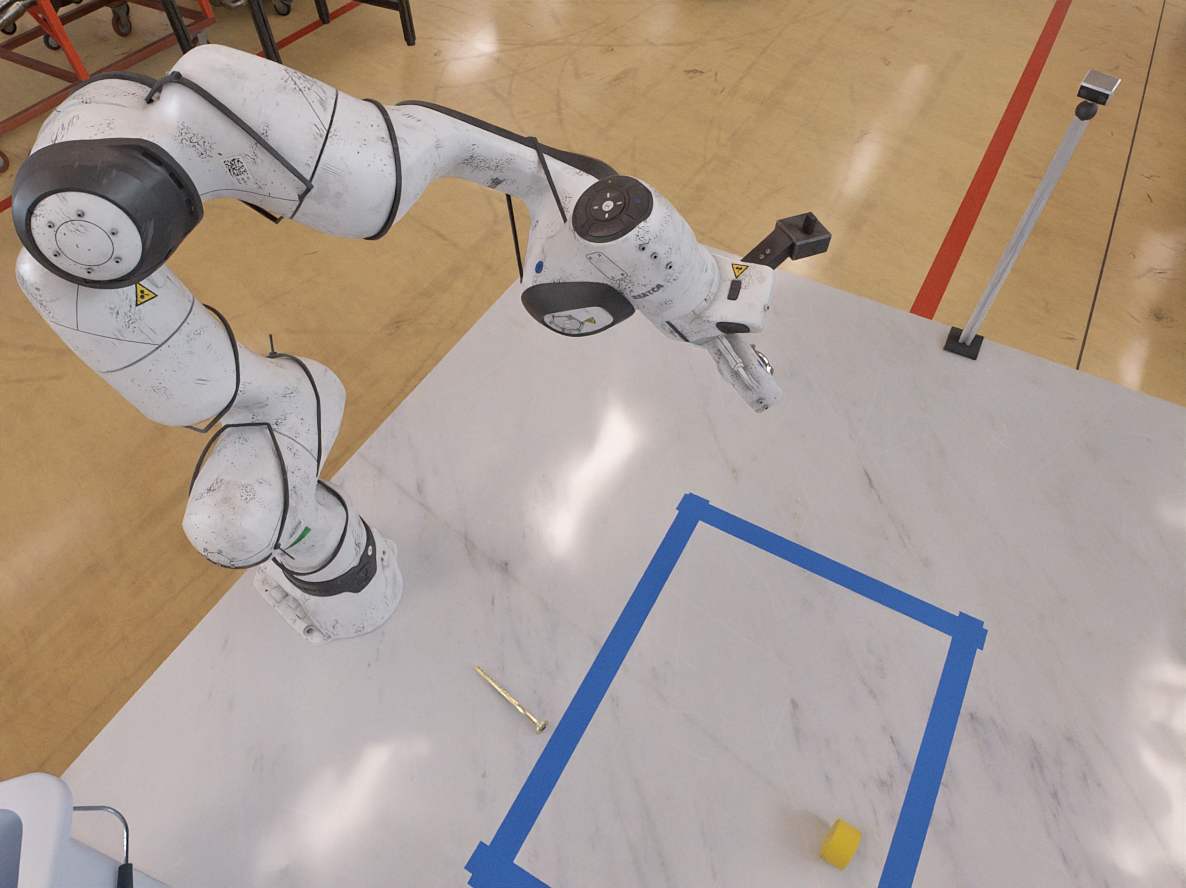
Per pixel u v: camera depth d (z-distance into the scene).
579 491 1.169
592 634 1.025
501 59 3.879
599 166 0.718
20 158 3.405
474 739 0.941
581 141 3.377
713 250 1.524
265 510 0.724
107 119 0.508
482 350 1.359
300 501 0.767
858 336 1.368
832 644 1.011
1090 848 0.850
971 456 1.199
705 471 1.189
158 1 3.963
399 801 0.897
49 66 3.528
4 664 1.905
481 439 1.234
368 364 2.543
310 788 0.907
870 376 1.308
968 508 1.139
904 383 1.297
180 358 0.640
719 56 3.868
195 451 2.326
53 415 2.427
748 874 0.844
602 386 1.302
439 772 0.917
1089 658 0.991
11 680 1.879
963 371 1.313
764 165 3.242
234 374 0.689
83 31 4.242
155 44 3.632
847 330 1.378
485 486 1.177
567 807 0.891
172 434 2.370
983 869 0.841
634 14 4.193
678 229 0.638
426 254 2.898
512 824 0.880
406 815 0.887
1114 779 0.896
